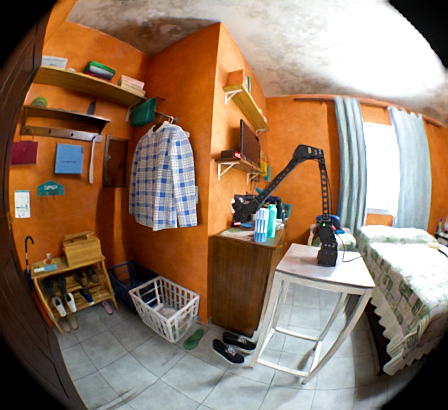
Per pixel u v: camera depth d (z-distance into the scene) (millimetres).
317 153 601
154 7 551
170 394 404
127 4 394
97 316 897
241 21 840
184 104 1073
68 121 787
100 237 1212
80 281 800
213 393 456
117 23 597
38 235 645
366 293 363
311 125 2080
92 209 1135
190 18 791
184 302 1167
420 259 562
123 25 660
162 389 430
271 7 592
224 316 1071
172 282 1231
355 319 370
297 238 2325
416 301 271
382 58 575
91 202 1123
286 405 299
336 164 1961
